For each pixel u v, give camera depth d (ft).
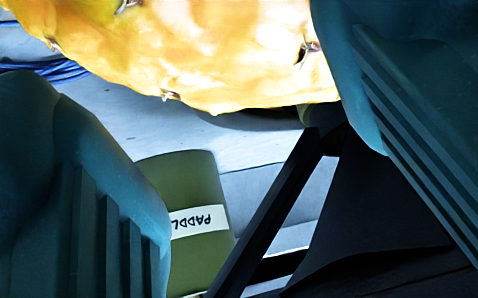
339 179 0.720
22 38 0.827
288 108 1.062
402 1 0.175
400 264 0.566
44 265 0.184
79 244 0.194
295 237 1.942
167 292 1.508
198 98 0.384
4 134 0.193
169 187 1.554
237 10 0.306
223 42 0.321
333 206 0.685
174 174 1.562
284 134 1.708
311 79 0.349
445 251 0.547
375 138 0.240
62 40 0.348
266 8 0.302
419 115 0.175
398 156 0.229
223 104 0.403
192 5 0.308
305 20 0.310
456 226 0.205
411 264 0.558
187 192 1.559
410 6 0.177
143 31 0.317
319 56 0.334
